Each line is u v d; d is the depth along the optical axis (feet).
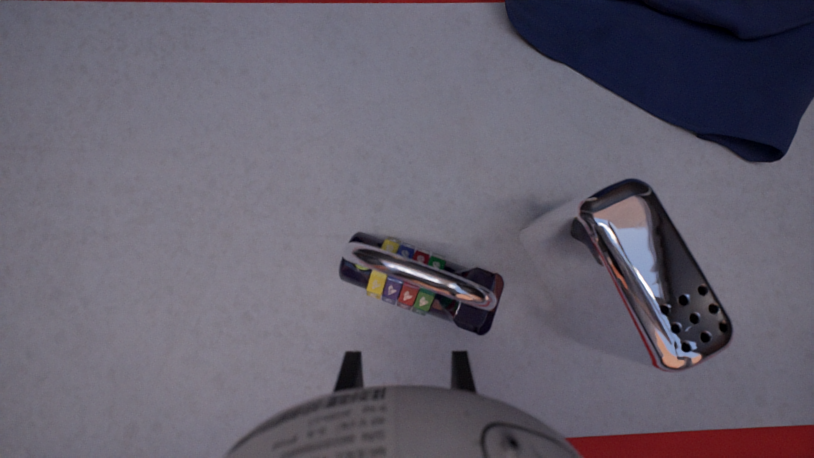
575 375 0.546
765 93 0.571
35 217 0.558
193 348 0.536
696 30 0.628
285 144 0.587
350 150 0.588
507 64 0.619
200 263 0.555
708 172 0.600
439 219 0.575
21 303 0.539
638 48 0.622
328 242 0.565
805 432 0.542
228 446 0.517
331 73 0.608
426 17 0.628
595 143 0.602
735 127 0.572
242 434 0.520
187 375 0.530
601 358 0.550
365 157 0.587
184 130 0.585
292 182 0.578
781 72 0.574
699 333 0.348
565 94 0.614
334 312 0.549
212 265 0.555
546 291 0.563
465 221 0.576
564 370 0.546
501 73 0.616
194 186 0.572
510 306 0.558
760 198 0.596
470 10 0.633
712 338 0.348
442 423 0.166
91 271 0.548
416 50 0.618
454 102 0.606
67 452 0.511
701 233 0.584
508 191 0.586
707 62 0.614
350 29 0.621
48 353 0.529
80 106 0.586
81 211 0.561
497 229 0.576
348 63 0.611
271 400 0.528
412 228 0.572
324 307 0.550
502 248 0.571
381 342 0.545
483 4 0.635
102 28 0.607
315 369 0.536
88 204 0.563
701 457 0.533
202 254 0.557
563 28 0.623
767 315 0.567
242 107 0.594
